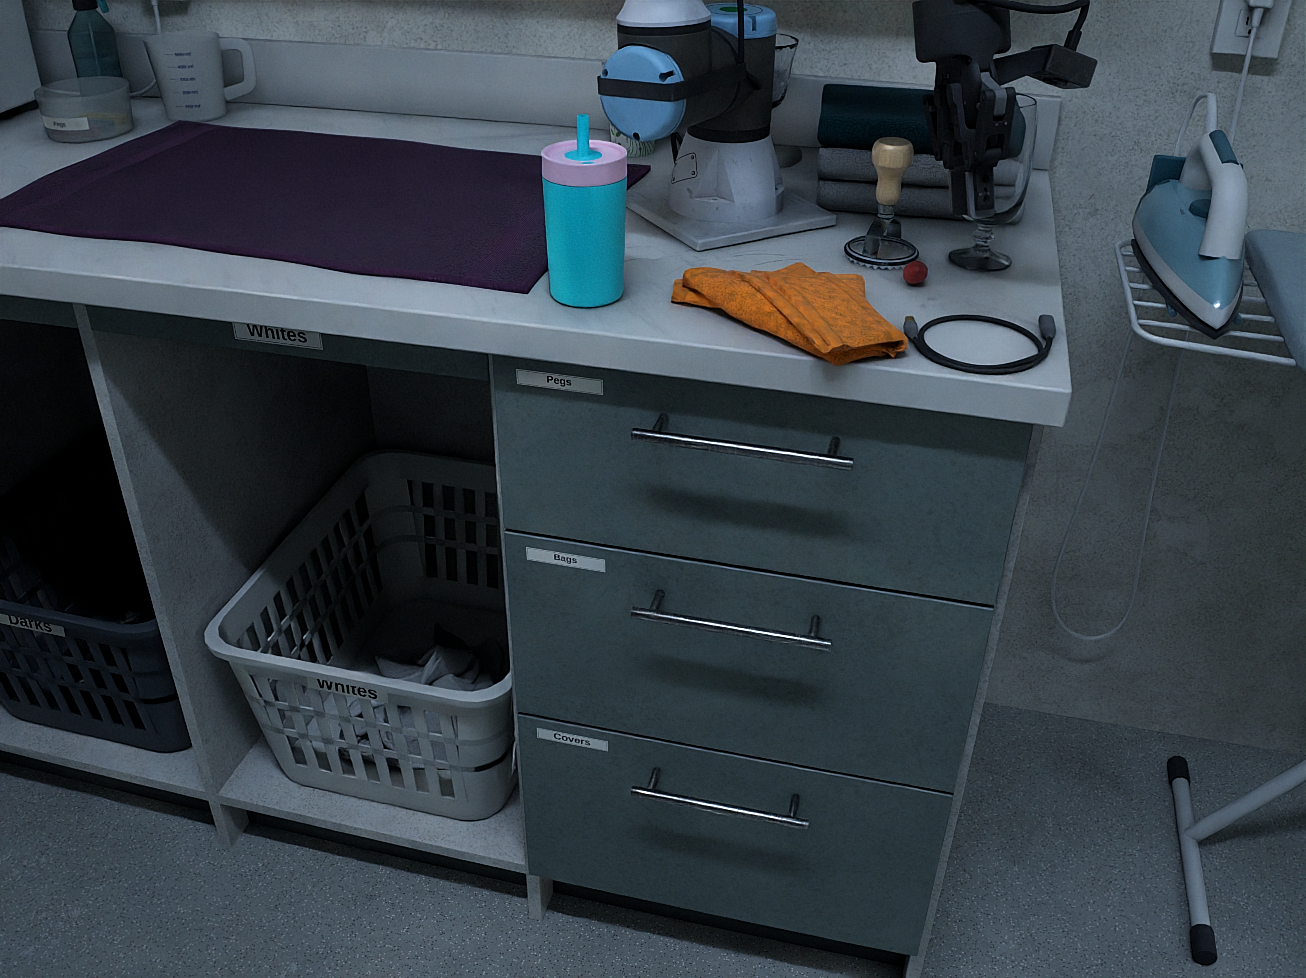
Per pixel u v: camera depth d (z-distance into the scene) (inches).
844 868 53.43
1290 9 52.12
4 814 67.51
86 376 75.64
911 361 39.55
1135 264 59.99
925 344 40.24
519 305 42.95
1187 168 51.15
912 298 44.05
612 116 44.31
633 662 49.95
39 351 71.08
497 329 42.02
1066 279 61.31
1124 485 66.62
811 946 61.03
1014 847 66.89
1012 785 70.94
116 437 51.55
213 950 60.24
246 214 50.43
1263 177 56.21
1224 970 59.89
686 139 49.34
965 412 39.25
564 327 41.42
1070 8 35.55
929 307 43.37
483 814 62.21
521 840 61.47
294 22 64.26
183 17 65.67
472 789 60.39
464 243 47.68
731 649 48.25
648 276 45.42
